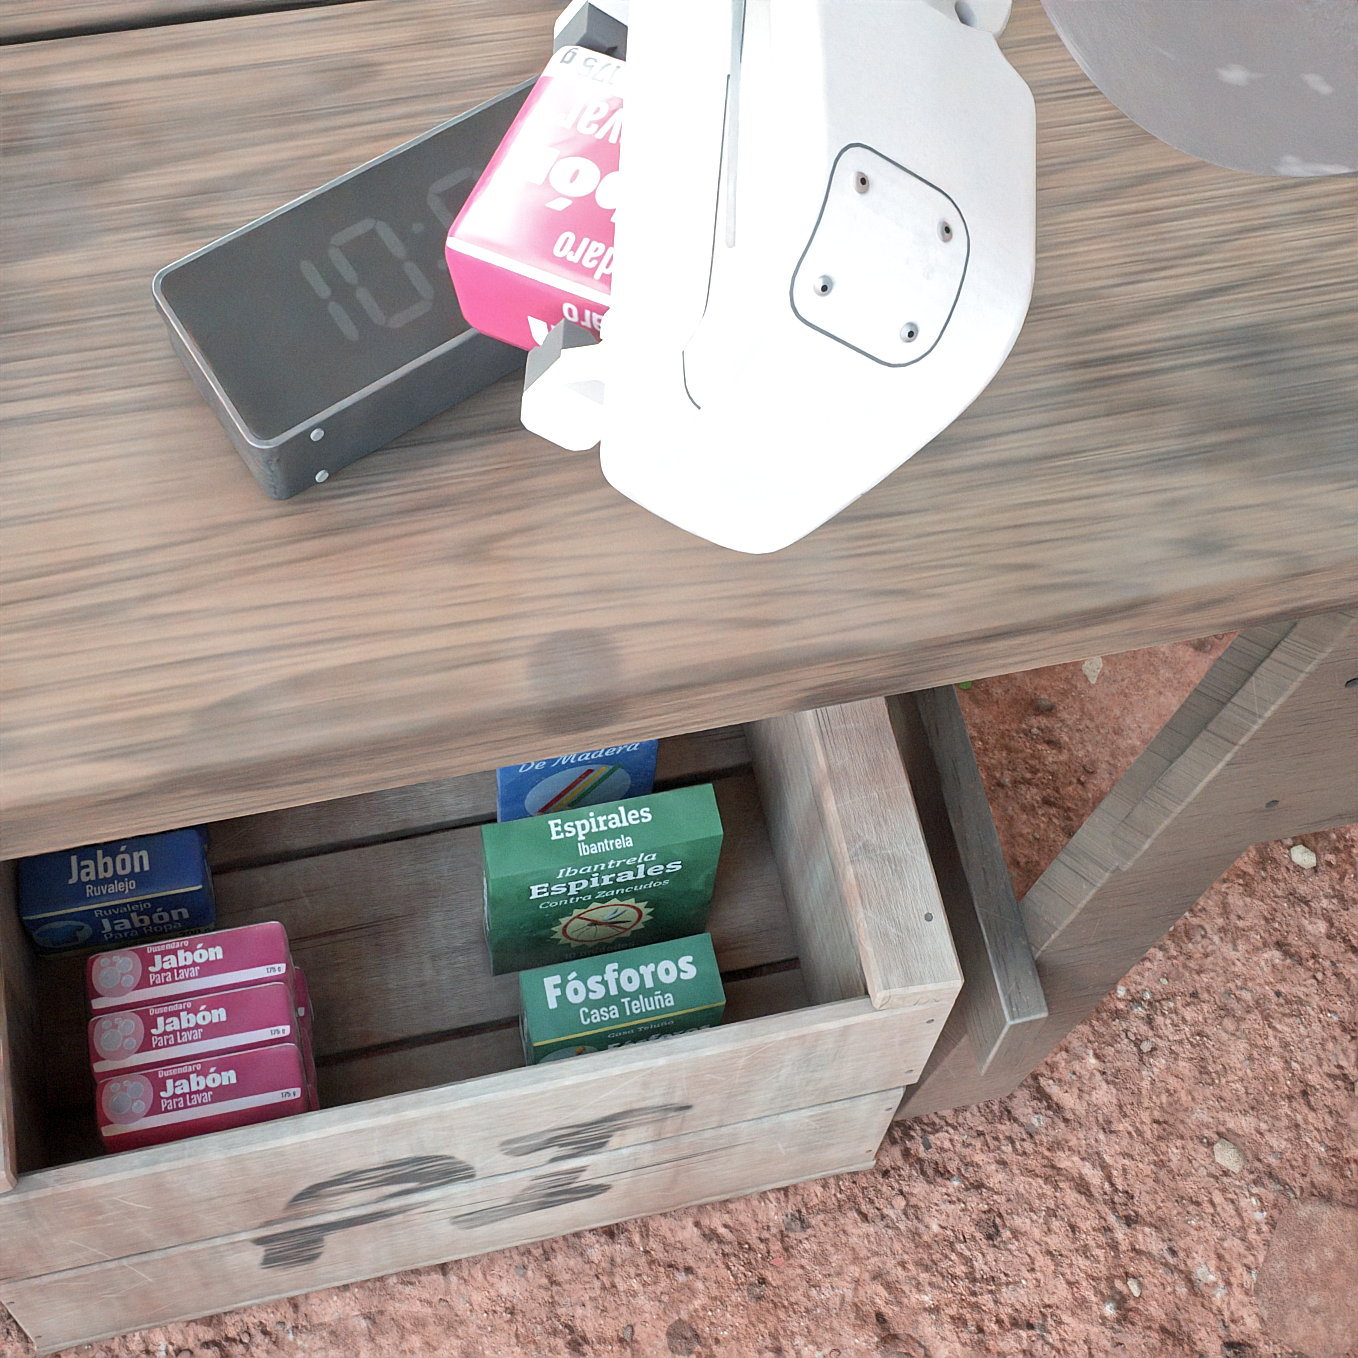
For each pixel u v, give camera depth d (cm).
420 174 52.5
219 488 50.9
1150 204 57.0
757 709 51.4
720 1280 113.4
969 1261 115.0
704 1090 98.4
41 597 49.2
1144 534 52.2
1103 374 54.3
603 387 41.5
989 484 52.5
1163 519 52.5
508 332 46.4
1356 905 125.9
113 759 47.5
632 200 40.2
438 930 119.9
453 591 50.1
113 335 52.7
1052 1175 117.4
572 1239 113.2
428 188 52.3
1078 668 132.0
